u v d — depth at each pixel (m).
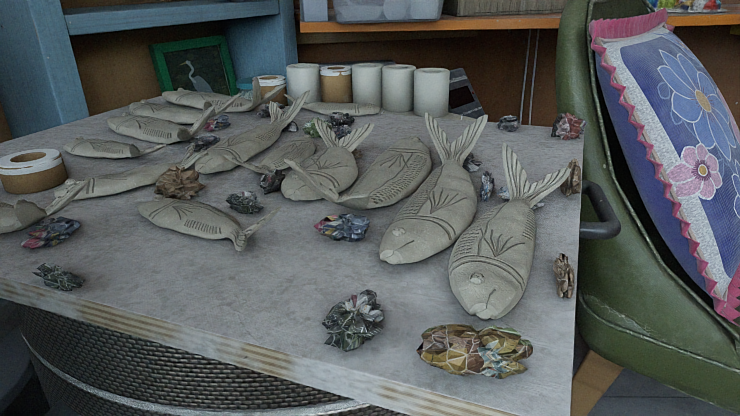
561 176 0.376
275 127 0.553
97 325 0.294
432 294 0.286
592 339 0.676
